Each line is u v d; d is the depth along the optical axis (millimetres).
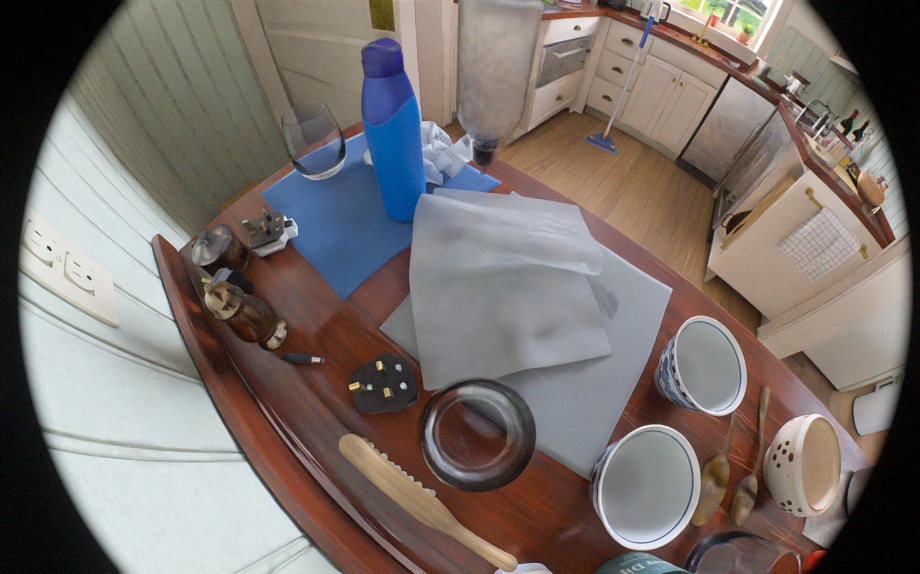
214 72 700
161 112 625
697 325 219
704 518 174
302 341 260
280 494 157
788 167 915
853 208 570
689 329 224
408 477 193
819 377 1103
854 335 816
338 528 162
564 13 1156
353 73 635
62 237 93
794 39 903
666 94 1619
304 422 224
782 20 872
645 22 1442
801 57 949
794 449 157
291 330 265
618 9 1626
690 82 1434
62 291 80
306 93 889
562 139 1982
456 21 1344
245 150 1014
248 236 321
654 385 248
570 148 1929
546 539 185
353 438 202
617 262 318
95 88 248
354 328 270
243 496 132
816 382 1088
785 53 1030
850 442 188
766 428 219
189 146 793
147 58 468
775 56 1107
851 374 893
